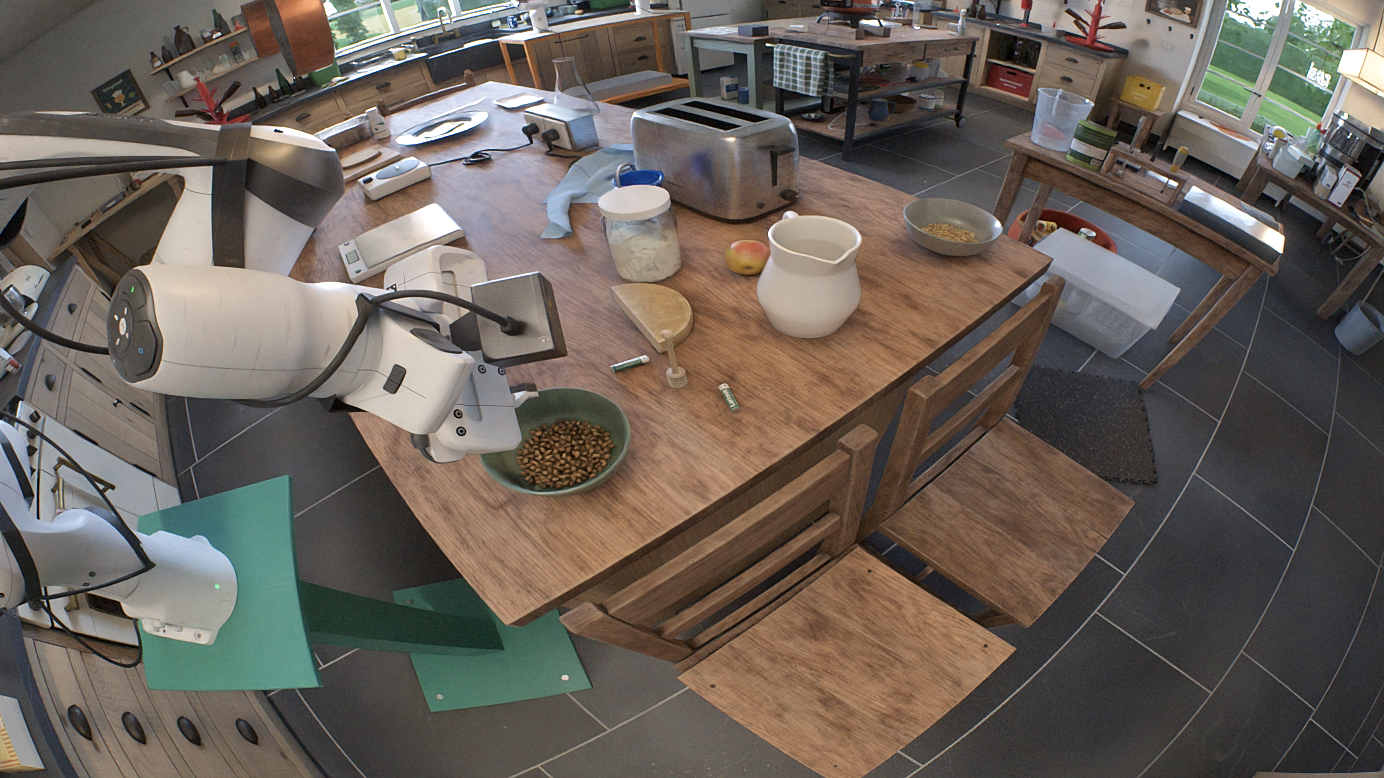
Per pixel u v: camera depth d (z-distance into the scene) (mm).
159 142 163
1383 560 947
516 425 406
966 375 677
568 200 907
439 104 1533
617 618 503
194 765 495
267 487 564
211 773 513
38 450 776
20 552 183
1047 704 984
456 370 283
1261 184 1699
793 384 628
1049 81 3077
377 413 290
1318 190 1358
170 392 186
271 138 211
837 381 628
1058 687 1013
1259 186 1717
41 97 1092
